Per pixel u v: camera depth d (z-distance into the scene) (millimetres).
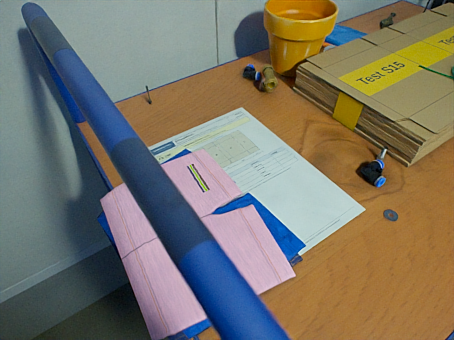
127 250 397
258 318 135
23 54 522
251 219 417
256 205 437
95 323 1090
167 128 561
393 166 489
